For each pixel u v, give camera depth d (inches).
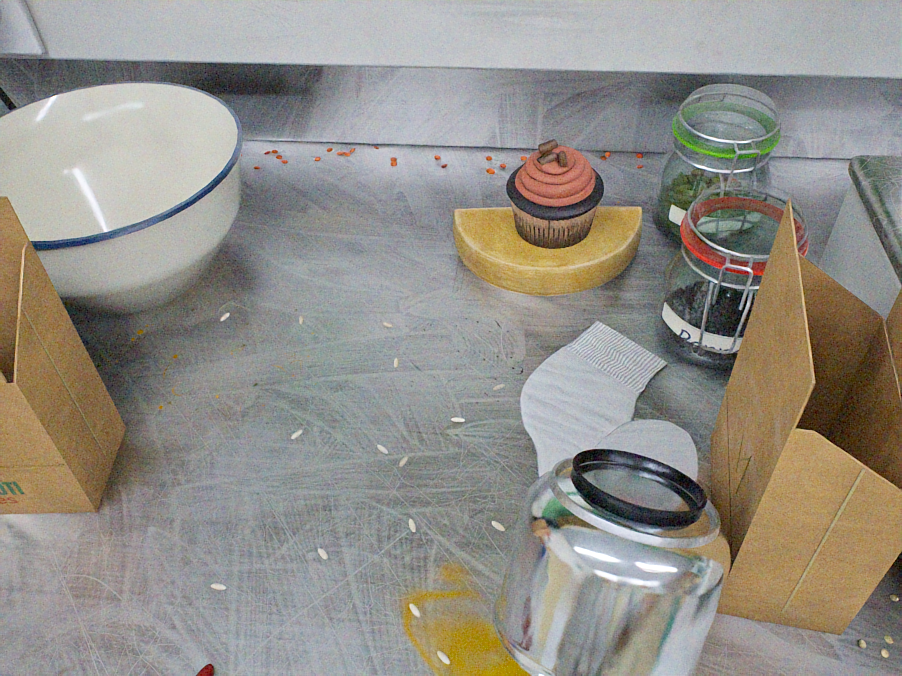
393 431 18.89
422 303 22.02
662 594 11.65
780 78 24.58
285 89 26.63
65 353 16.38
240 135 21.08
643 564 11.64
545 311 21.65
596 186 21.20
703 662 14.85
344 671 14.92
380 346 20.89
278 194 25.89
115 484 18.05
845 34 21.89
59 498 17.15
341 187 26.06
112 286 19.61
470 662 14.98
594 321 21.32
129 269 19.35
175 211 18.86
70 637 15.54
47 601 16.09
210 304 22.21
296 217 24.98
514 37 22.93
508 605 13.13
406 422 19.08
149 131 24.13
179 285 21.46
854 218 19.16
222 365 20.57
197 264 20.98
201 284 22.85
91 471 17.35
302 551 16.72
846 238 19.58
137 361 20.76
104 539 17.06
